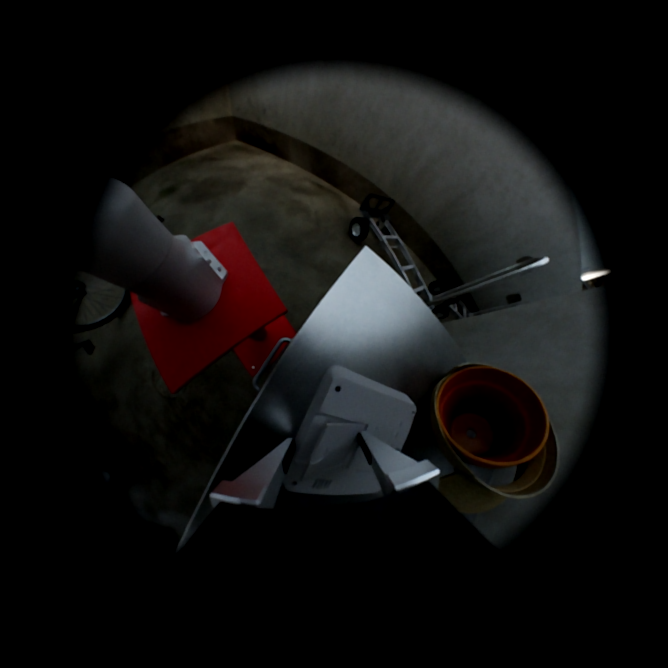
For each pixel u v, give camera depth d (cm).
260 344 83.4
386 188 111.0
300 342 12.1
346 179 119.2
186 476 46.6
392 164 85.1
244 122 66.1
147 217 5.7
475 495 8.2
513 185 41.5
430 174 76.9
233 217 84.5
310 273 104.5
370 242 136.0
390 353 15.6
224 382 72.0
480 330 39.5
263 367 22.4
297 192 112.0
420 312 19.0
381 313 15.9
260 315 26.2
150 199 49.4
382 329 15.6
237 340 23.8
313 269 105.9
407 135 56.0
